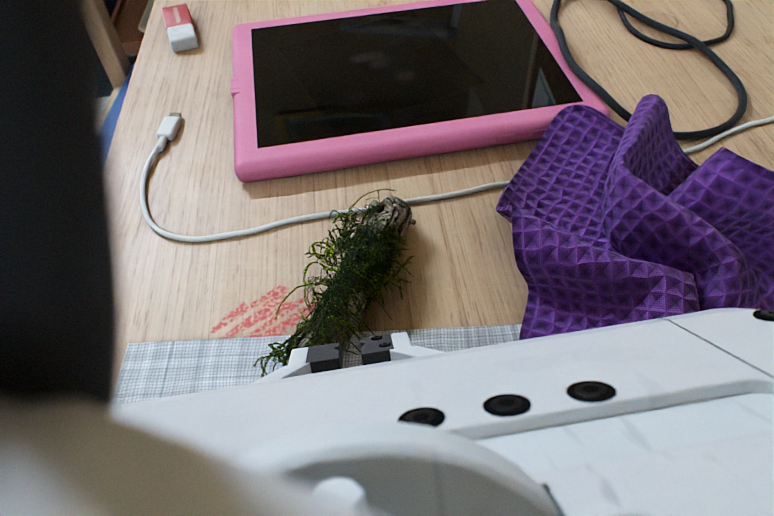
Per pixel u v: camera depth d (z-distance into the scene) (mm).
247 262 341
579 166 378
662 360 109
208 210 370
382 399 108
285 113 404
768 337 113
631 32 490
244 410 111
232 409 112
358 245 314
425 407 102
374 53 450
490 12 486
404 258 340
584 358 115
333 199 373
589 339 124
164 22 524
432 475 66
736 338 115
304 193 377
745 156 390
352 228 327
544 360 116
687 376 101
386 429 69
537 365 114
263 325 312
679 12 513
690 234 296
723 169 305
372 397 110
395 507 66
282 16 525
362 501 68
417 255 341
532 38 459
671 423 92
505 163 391
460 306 318
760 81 444
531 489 69
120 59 995
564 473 78
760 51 470
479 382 110
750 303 297
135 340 309
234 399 117
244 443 98
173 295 327
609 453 86
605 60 467
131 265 342
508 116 396
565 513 69
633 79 449
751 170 298
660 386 99
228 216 366
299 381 122
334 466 65
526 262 303
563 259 293
